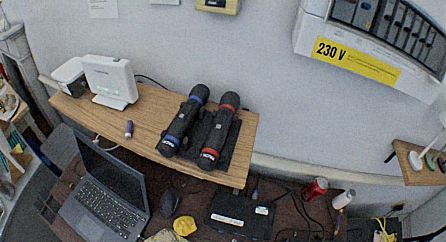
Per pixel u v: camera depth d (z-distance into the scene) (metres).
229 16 0.369
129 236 0.398
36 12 0.505
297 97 0.446
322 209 0.529
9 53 0.744
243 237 0.459
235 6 0.313
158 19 0.415
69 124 1.167
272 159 0.612
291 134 0.530
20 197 0.303
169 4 0.375
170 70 0.506
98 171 0.472
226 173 0.334
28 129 1.326
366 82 0.357
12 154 0.334
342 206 0.499
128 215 0.451
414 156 0.331
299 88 0.428
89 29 0.490
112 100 0.437
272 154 0.614
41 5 0.471
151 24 0.428
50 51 0.647
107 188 0.497
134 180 0.405
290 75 0.415
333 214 0.507
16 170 0.344
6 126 0.485
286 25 0.346
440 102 0.273
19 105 0.690
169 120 0.425
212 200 0.518
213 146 0.327
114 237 0.381
